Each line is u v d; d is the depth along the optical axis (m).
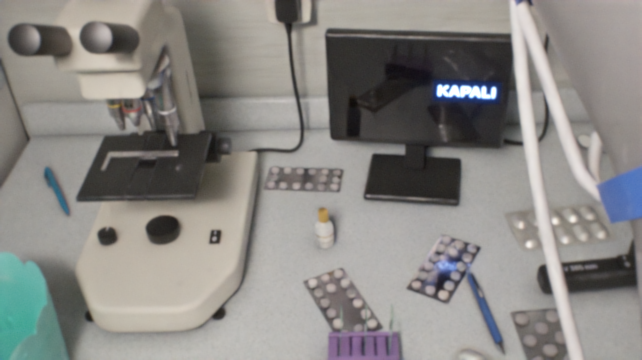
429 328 0.897
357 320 0.912
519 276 0.957
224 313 0.926
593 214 1.033
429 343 0.879
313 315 0.923
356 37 0.985
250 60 1.205
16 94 1.261
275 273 0.985
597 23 0.270
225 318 0.927
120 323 0.894
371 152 1.191
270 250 1.021
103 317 0.891
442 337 0.885
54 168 1.202
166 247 0.964
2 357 0.892
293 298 0.948
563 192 1.086
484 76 0.988
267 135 1.245
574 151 0.325
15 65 1.226
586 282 0.910
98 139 1.262
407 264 0.985
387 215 1.066
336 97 1.048
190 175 0.887
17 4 1.157
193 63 1.212
